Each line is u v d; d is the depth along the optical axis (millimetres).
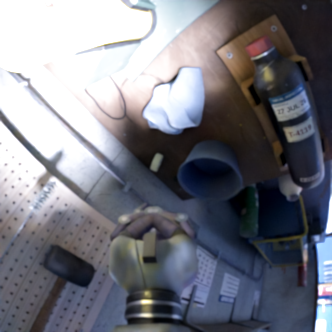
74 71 194
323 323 952
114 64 229
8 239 204
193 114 319
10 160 249
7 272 176
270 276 1123
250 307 844
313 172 213
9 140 254
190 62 262
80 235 323
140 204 502
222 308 621
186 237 171
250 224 572
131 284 131
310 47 147
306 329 527
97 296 290
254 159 372
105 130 489
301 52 162
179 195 622
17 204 241
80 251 309
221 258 698
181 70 267
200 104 299
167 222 200
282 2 117
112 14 126
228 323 600
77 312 240
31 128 318
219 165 428
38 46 79
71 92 415
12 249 203
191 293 519
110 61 206
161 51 259
